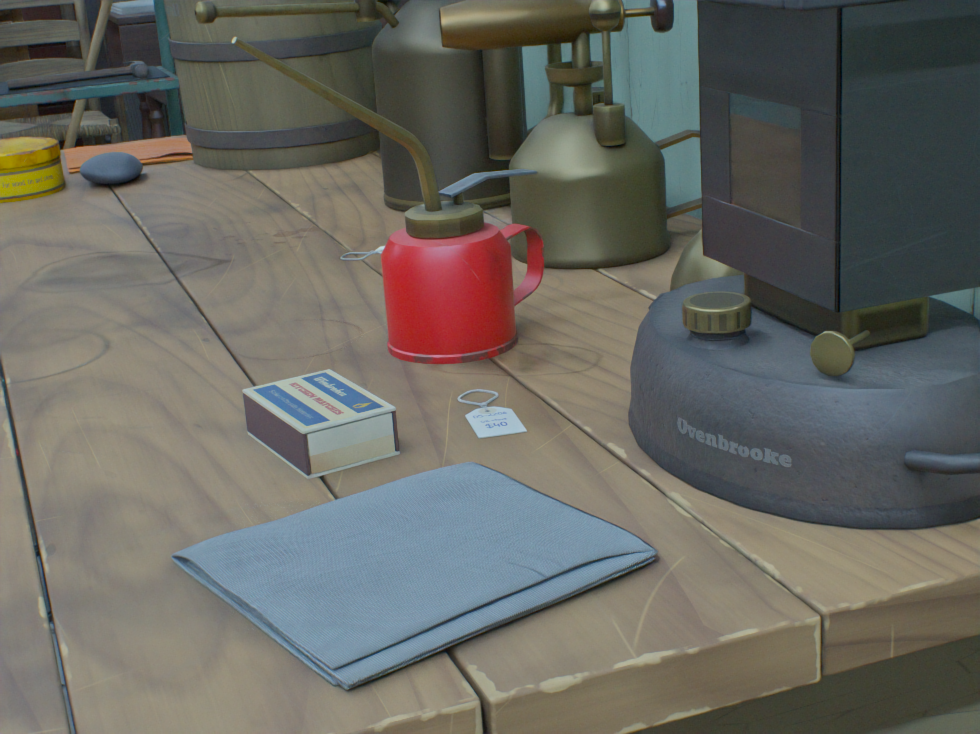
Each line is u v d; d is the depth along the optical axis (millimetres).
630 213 1008
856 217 603
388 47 1187
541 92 1432
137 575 603
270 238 1166
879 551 579
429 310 830
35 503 683
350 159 1474
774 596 550
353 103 790
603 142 1000
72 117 4120
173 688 515
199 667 528
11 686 524
